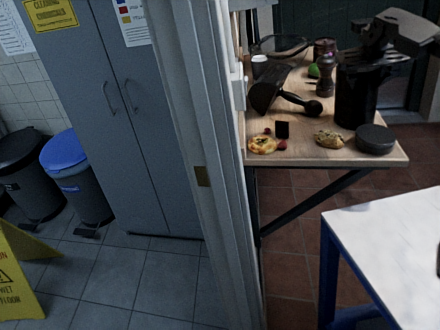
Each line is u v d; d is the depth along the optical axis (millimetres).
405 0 1754
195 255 1589
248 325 1021
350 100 802
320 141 835
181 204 1470
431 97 1872
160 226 1615
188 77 565
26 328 1491
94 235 1857
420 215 749
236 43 1041
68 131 1866
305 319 1240
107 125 1315
